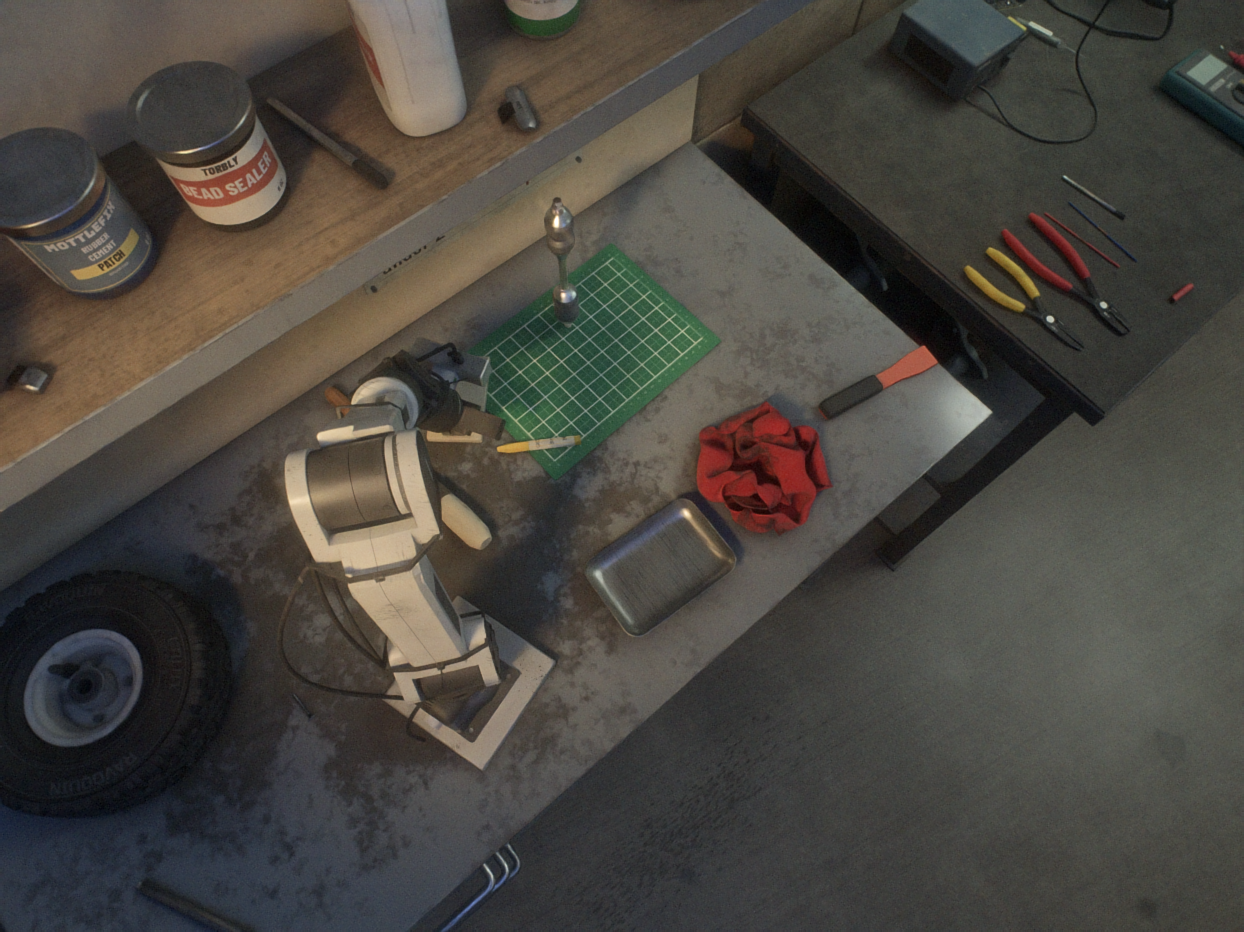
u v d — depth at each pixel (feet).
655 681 3.086
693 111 3.926
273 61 2.314
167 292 2.022
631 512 3.344
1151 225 3.948
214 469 3.390
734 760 5.641
